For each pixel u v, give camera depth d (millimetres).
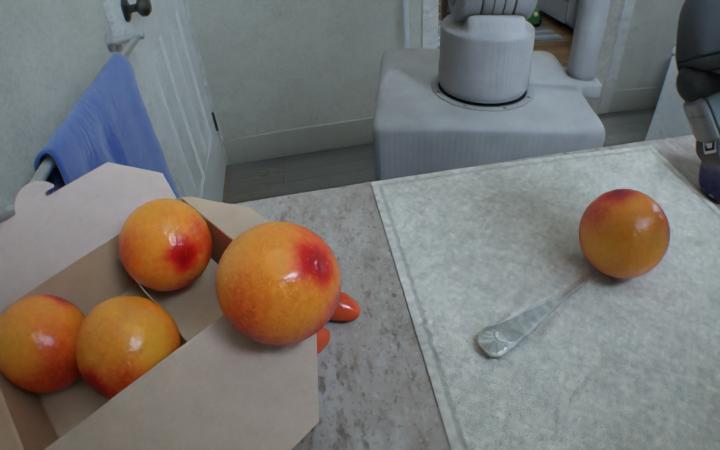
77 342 254
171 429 233
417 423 275
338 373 307
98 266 341
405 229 414
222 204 391
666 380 274
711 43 181
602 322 319
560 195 438
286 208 450
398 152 671
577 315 326
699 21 184
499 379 292
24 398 260
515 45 609
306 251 243
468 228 410
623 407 264
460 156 666
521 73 648
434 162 677
